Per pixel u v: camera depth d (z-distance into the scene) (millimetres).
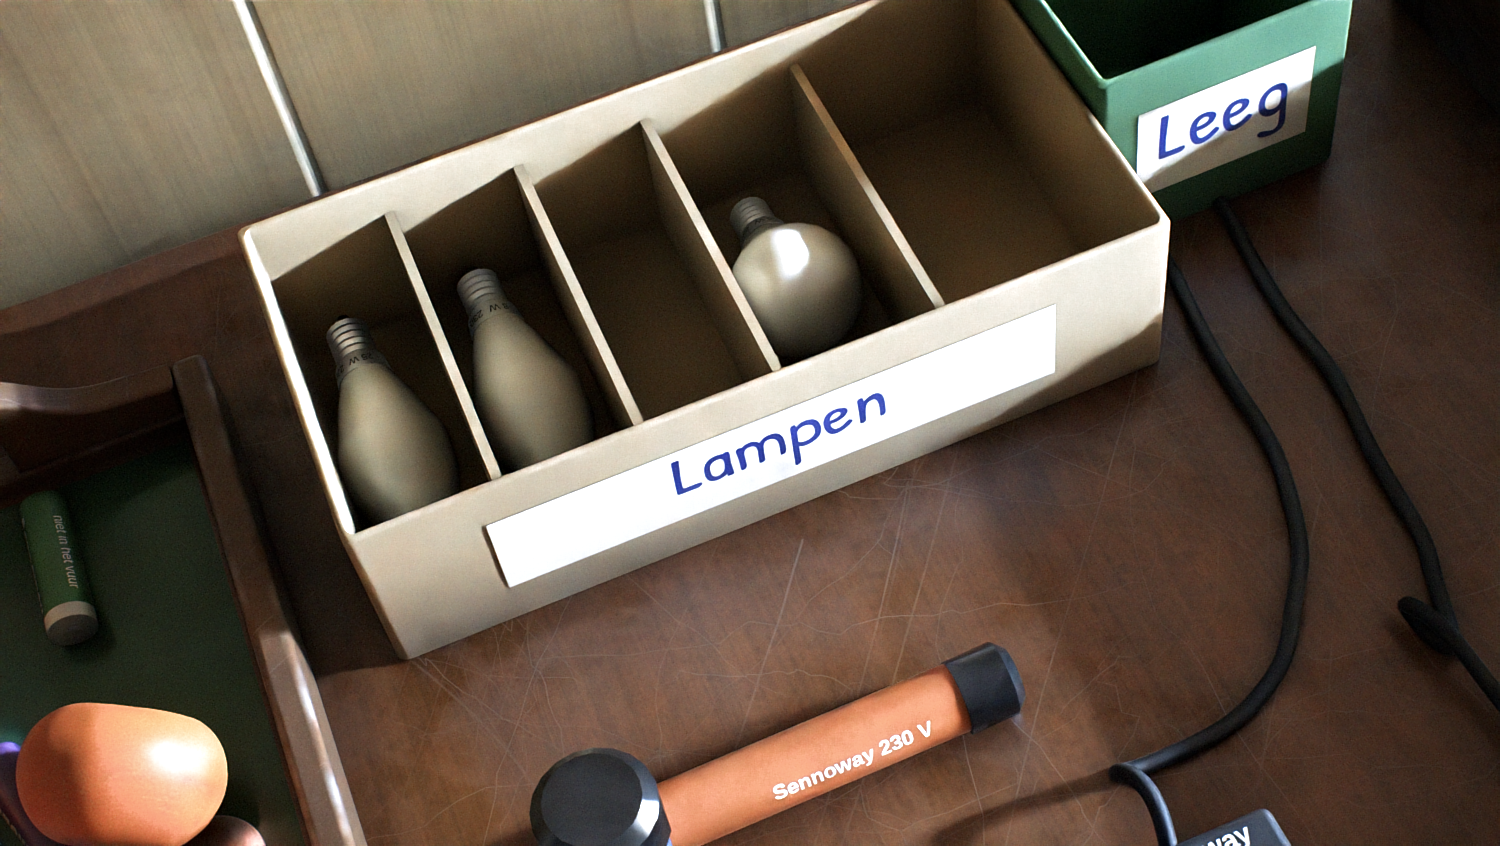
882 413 603
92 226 713
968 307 582
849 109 686
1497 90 680
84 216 708
